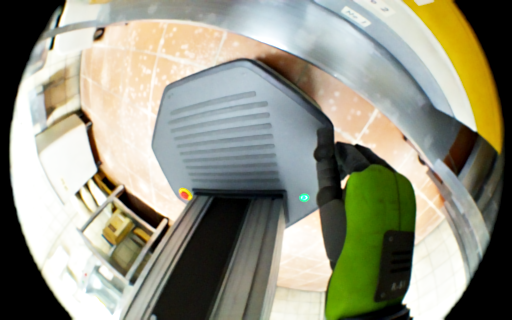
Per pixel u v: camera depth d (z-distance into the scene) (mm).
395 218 57
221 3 212
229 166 365
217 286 186
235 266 225
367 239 57
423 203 554
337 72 246
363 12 126
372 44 195
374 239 55
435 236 571
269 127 298
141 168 881
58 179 464
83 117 856
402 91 218
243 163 353
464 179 176
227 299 164
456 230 219
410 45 111
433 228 630
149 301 138
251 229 292
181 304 148
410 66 163
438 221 584
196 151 365
